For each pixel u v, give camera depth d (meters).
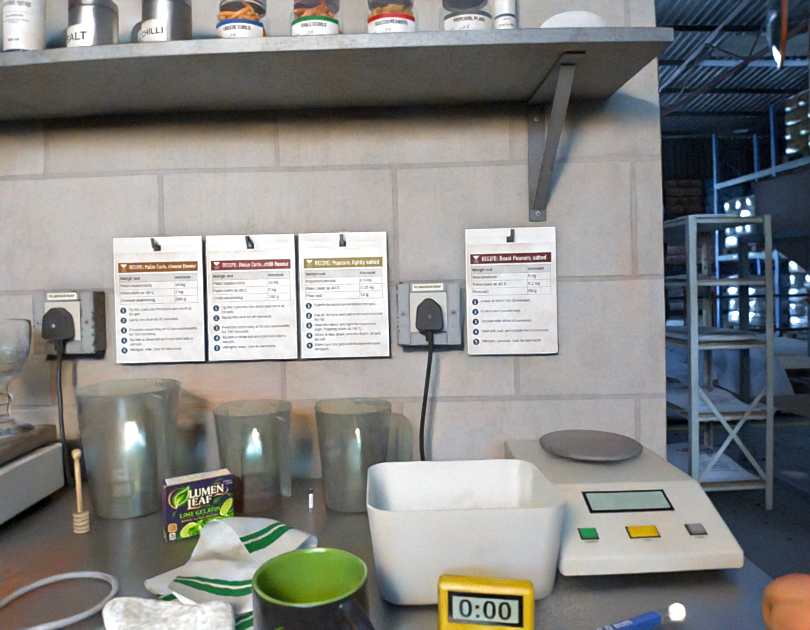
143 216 0.974
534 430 0.965
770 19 2.448
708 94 14.952
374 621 0.541
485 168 0.960
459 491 0.692
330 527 0.755
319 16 0.804
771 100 15.263
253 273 0.951
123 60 0.738
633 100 0.953
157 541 0.724
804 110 9.828
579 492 0.677
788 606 0.435
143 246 0.954
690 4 10.950
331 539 0.719
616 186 0.956
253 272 0.951
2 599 0.569
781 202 2.960
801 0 10.853
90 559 0.675
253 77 0.814
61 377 0.981
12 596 0.577
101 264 0.976
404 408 0.969
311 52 0.731
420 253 0.965
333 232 0.967
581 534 0.619
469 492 0.692
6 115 0.942
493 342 0.944
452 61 0.772
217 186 0.970
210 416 0.976
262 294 0.951
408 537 0.550
